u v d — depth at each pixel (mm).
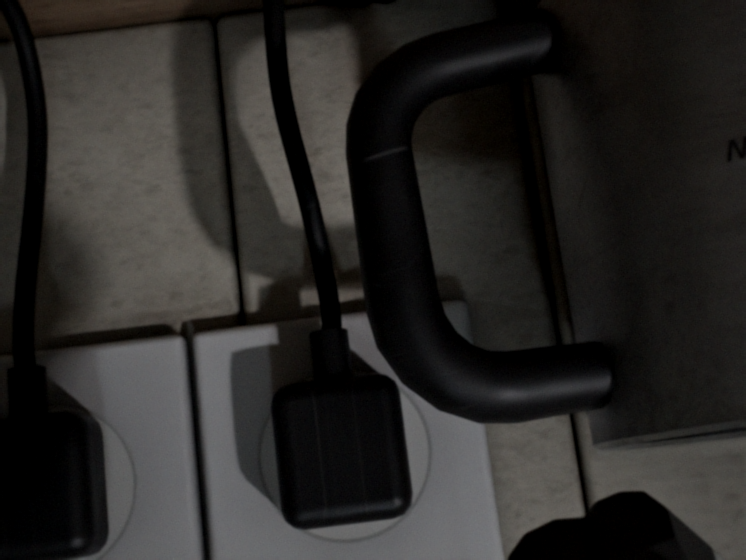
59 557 270
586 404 232
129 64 333
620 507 94
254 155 325
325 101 329
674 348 217
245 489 294
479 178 322
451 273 316
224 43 334
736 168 213
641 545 90
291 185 323
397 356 226
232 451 296
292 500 270
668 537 89
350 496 269
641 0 228
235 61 332
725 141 215
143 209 322
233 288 317
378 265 229
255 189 323
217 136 327
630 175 227
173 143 326
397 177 233
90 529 272
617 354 230
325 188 322
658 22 225
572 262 249
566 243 253
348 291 315
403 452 274
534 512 300
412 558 289
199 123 328
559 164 252
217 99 331
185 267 318
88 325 314
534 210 321
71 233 321
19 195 324
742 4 218
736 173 213
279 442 274
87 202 323
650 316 222
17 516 269
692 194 217
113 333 314
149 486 295
